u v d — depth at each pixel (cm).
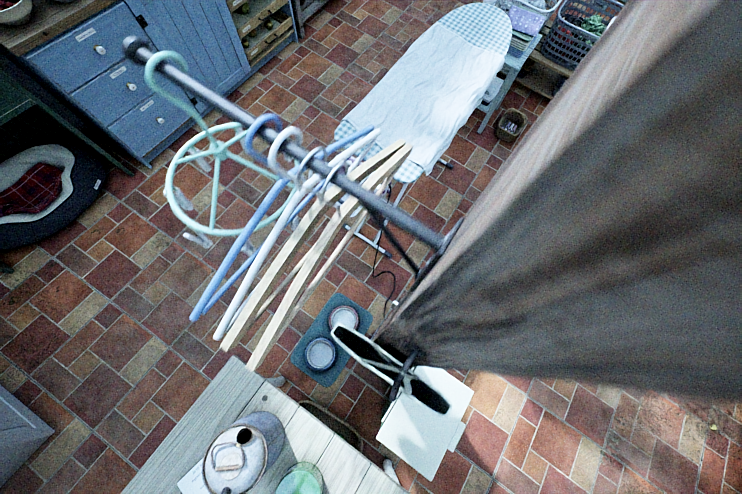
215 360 176.7
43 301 181.8
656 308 10.5
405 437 125.3
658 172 7.0
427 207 220.8
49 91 186.2
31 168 193.4
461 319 24.5
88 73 157.5
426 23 289.1
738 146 5.9
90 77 159.0
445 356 42.3
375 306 193.7
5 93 142.8
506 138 243.4
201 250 198.5
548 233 10.7
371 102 133.6
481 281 16.8
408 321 37.8
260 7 229.7
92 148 202.7
